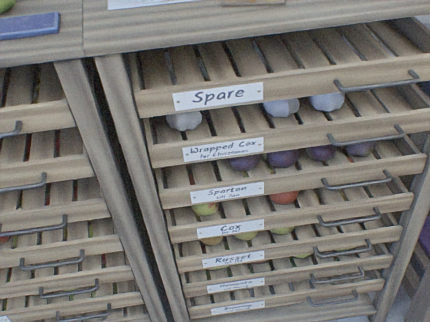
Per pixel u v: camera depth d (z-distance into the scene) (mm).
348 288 1565
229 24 826
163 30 826
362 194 1327
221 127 1123
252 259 1364
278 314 1715
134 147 987
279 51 1076
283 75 919
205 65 1054
